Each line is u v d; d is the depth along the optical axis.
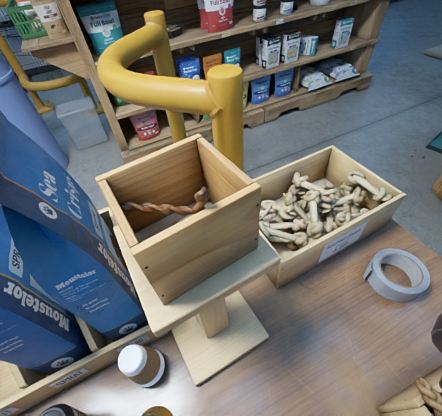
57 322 0.433
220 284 0.283
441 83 2.599
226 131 0.627
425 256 0.622
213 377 0.496
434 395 0.328
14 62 2.619
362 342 0.513
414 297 0.542
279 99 2.345
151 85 0.630
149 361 0.450
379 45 3.420
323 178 0.821
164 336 0.555
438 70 2.791
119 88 0.676
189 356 0.508
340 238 0.576
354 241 0.641
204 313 0.429
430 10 4.190
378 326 0.529
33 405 0.487
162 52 1.081
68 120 2.780
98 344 0.492
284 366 0.498
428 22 3.826
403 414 0.377
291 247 0.642
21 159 0.322
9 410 0.454
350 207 0.694
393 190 0.618
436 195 1.651
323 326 0.539
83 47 1.507
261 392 0.474
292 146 2.123
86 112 2.751
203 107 0.602
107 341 0.544
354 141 2.098
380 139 2.086
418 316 0.535
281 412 0.452
